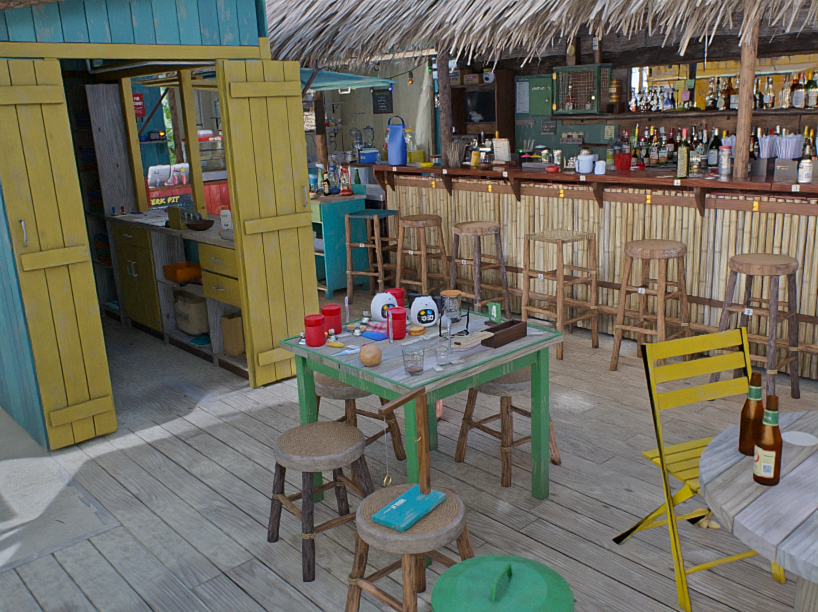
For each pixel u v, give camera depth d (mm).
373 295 6935
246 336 4668
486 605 1914
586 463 3584
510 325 3128
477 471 3553
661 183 4737
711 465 2010
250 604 2675
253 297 4579
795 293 4066
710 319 4819
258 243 4539
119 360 5420
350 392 3408
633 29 7246
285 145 4545
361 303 6675
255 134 4406
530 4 3985
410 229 6797
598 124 7688
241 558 2952
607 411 4160
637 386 4493
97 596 2763
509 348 2964
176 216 5150
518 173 5578
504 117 8392
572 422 4039
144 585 2813
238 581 2809
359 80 5141
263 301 4628
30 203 3664
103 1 3784
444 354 2927
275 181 4542
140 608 2684
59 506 3416
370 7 5267
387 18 4915
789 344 4155
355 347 3032
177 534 3143
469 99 8803
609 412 4146
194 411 4430
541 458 3218
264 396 4609
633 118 7159
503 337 2990
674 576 2722
